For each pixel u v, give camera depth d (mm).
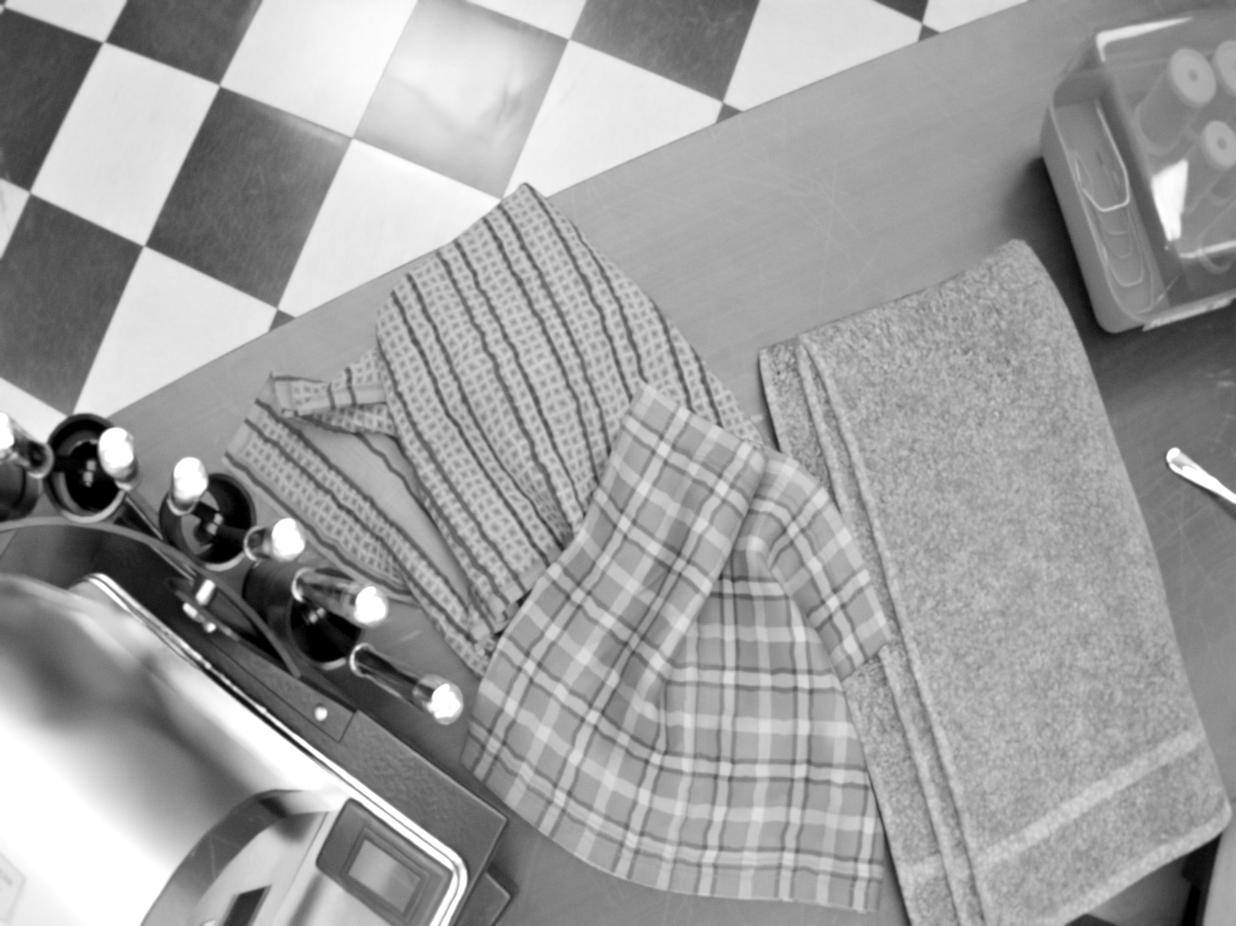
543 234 668
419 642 645
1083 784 596
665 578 632
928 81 715
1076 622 615
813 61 1550
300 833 515
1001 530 626
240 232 1508
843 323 655
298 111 1545
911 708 612
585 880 617
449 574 637
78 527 618
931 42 721
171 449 670
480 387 630
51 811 408
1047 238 692
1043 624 615
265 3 1584
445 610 627
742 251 691
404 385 642
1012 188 699
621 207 697
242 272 1496
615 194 699
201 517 456
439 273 654
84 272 1502
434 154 1526
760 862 616
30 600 499
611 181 701
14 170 1539
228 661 584
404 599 646
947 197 698
